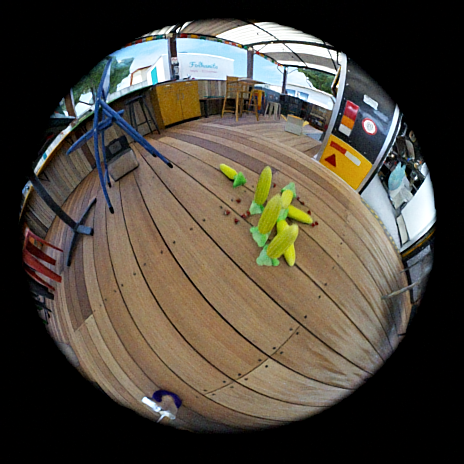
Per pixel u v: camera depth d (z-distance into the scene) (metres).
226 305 0.294
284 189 0.489
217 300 0.302
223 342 0.233
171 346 0.213
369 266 0.296
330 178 0.641
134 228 0.428
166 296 0.301
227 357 0.204
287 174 0.610
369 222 0.436
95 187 0.688
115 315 0.230
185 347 0.217
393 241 0.326
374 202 0.562
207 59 1.224
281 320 0.260
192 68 1.414
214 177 0.579
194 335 0.242
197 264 0.358
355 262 0.323
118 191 0.583
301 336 0.220
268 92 1.815
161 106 1.063
